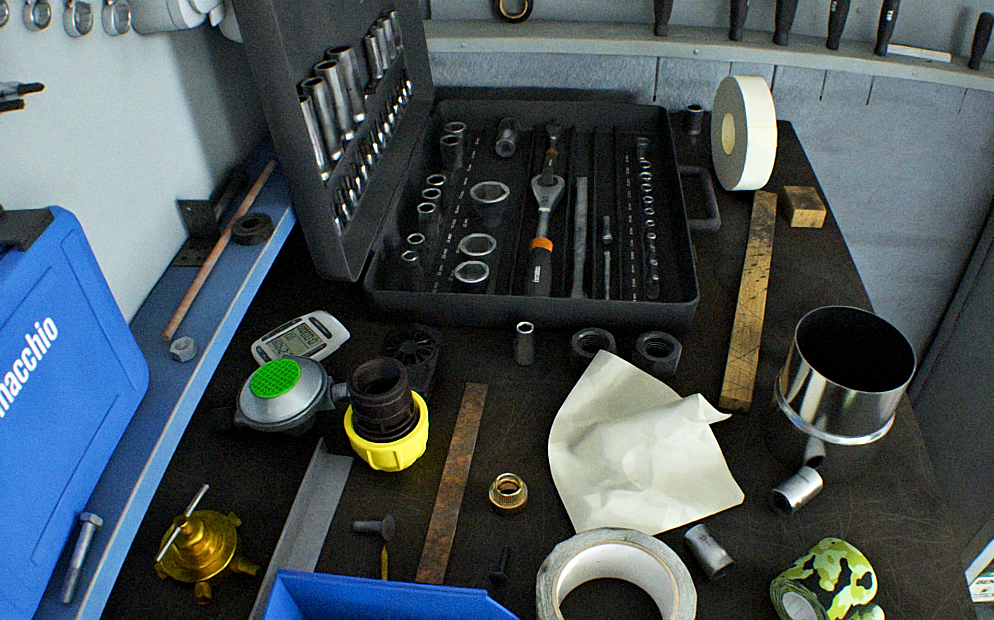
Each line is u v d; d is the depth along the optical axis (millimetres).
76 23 386
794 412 533
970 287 1179
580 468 568
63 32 386
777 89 1022
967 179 1083
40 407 336
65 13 381
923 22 886
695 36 907
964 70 863
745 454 577
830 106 1030
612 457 567
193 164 578
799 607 460
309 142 558
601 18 948
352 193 717
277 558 489
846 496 541
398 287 736
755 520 530
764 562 503
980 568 1111
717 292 729
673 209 821
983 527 1077
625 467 567
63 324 354
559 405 621
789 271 754
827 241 795
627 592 490
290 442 595
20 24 343
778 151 952
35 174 381
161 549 462
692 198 861
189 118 563
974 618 454
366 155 770
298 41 600
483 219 800
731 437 590
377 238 722
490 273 735
